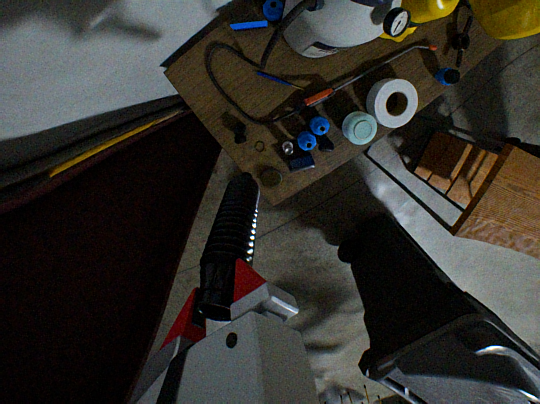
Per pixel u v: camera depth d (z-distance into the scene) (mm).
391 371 810
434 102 1523
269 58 548
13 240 255
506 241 699
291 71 558
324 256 1924
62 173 314
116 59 367
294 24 344
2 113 224
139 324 306
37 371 230
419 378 766
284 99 577
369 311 1094
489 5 210
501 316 2490
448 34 530
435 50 544
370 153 1626
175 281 2048
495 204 636
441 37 533
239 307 84
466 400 770
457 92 1503
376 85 550
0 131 249
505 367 661
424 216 1835
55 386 233
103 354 264
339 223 1808
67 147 506
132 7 273
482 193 625
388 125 546
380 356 842
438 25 524
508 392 667
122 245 411
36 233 275
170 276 399
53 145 417
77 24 209
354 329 2465
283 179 642
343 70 559
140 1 275
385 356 827
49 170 450
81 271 295
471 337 717
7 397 218
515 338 810
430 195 1765
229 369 53
